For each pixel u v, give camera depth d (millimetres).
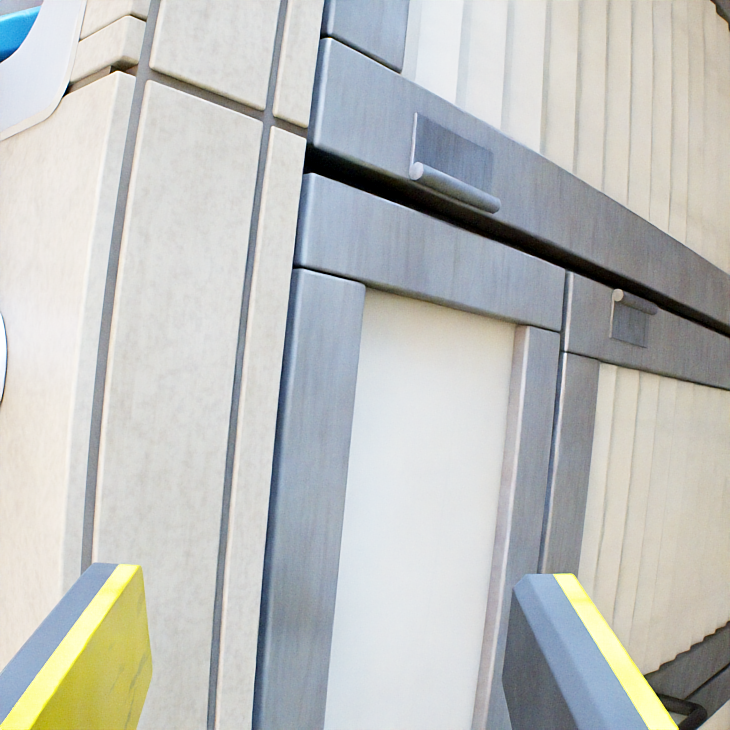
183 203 200
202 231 205
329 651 255
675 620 521
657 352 449
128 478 192
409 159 274
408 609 296
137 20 187
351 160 254
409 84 272
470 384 319
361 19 252
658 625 496
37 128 213
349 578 271
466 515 322
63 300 188
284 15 223
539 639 95
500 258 319
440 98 286
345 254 252
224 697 216
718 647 599
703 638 583
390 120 265
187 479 205
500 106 321
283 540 238
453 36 296
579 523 384
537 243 352
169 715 202
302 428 242
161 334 197
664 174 461
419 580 300
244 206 215
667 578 499
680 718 542
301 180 231
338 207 249
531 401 342
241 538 219
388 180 273
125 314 189
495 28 319
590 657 87
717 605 595
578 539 384
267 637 235
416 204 309
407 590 295
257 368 222
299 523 242
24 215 211
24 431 197
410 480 293
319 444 248
